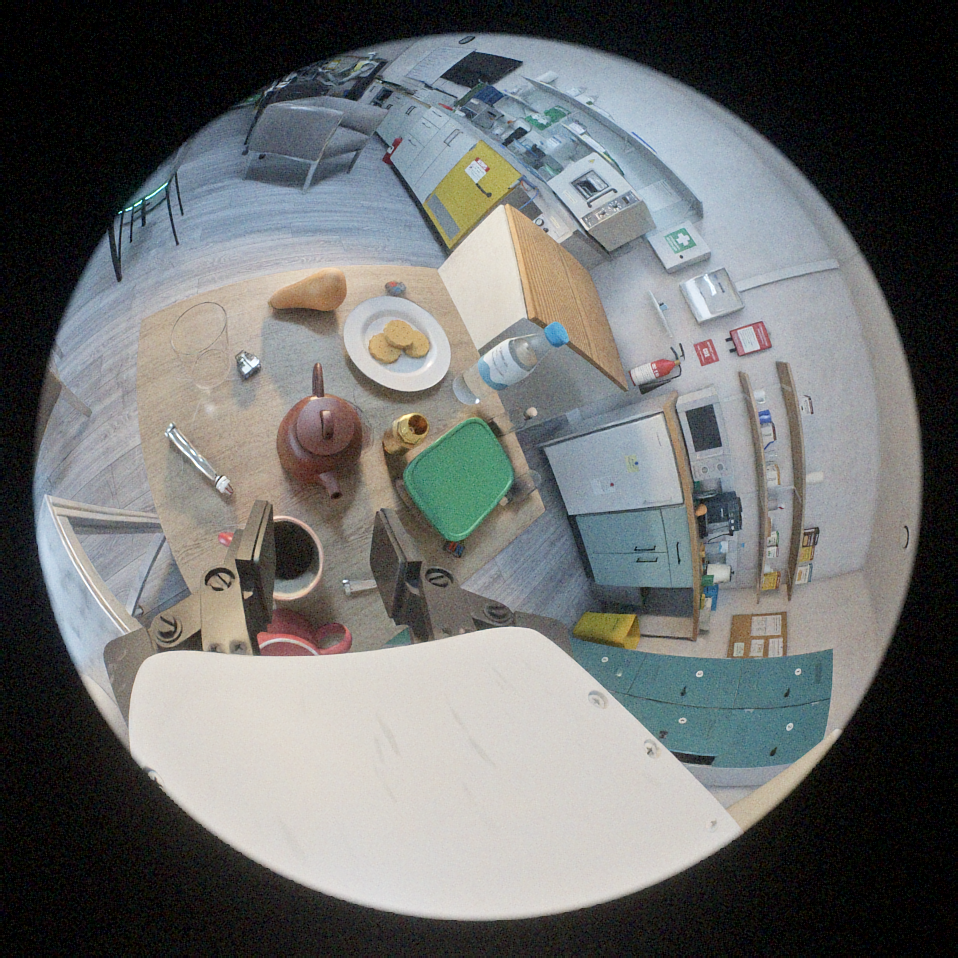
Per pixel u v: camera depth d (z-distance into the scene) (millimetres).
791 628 748
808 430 781
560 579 1736
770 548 1067
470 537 436
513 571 1477
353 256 1108
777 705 300
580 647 1414
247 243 692
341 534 312
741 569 1402
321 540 295
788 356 748
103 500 279
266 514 77
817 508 806
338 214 1041
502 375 379
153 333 141
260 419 263
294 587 218
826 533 741
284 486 276
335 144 582
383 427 372
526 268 655
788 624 789
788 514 1022
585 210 886
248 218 651
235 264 673
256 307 255
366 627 306
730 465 1008
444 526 341
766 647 817
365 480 344
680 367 1303
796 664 372
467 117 768
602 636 1553
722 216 594
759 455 1037
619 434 1324
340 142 598
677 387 1427
